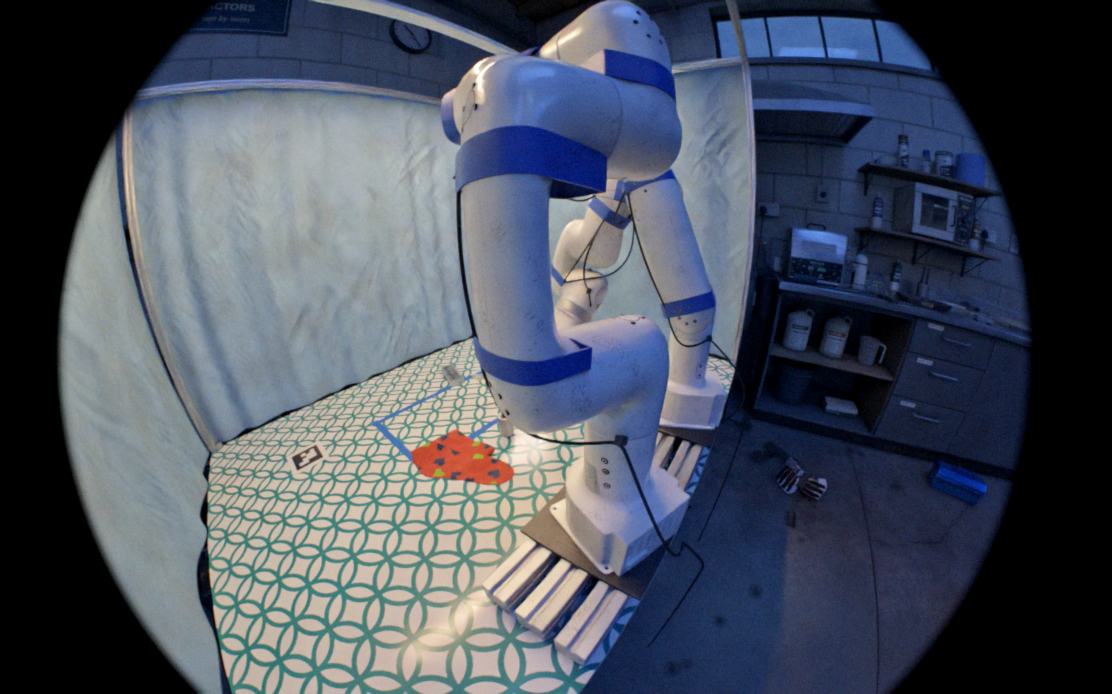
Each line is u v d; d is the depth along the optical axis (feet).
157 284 1.248
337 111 2.041
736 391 6.535
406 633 0.836
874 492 3.046
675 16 4.274
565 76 0.425
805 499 3.397
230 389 1.918
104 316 0.659
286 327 2.235
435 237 3.363
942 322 2.497
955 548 1.545
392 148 2.617
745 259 2.478
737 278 2.685
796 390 4.942
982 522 1.517
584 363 0.672
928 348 2.756
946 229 2.370
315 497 1.470
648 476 1.028
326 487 1.559
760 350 6.402
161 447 0.991
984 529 1.411
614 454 0.928
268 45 2.168
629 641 2.212
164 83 1.252
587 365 0.681
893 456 3.536
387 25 3.451
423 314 3.471
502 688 0.671
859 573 2.077
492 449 1.898
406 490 1.593
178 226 1.297
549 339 0.591
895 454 3.559
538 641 0.842
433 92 4.817
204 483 1.326
